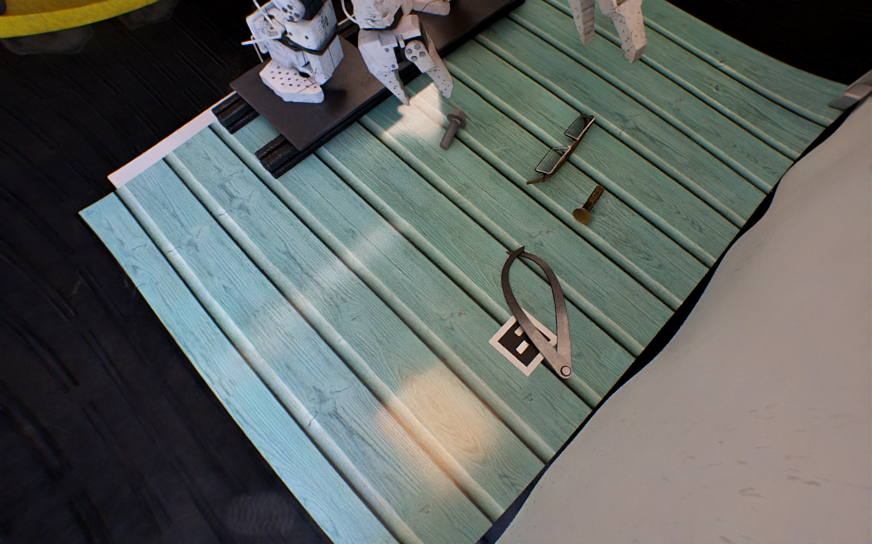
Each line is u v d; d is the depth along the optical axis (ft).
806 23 6.037
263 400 1.494
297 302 1.627
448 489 1.387
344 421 1.467
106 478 3.929
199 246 1.718
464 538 1.333
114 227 1.755
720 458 0.507
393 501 1.374
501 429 1.454
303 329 1.588
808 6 6.141
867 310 0.516
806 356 0.530
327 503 1.372
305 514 3.806
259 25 1.681
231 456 3.989
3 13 5.963
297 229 1.743
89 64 5.845
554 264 1.678
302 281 1.659
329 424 1.464
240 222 1.757
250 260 1.693
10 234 4.878
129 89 5.710
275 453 1.429
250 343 1.570
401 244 1.715
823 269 0.755
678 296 1.625
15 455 4.042
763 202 4.982
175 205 1.791
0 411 4.184
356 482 1.396
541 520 1.035
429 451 1.430
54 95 5.627
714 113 1.960
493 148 1.886
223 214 1.772
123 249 1.717
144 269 1.682
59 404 4.182
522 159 1.863
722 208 1.768
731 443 0.513
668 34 2.158
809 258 0.888
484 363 1.536
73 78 5.744
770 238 1.266
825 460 0.374
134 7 6.219
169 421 4.105
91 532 3.791
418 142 1.900
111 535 3.773
